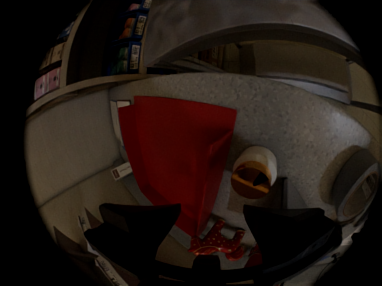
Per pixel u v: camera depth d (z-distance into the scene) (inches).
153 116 10.33
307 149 4.07
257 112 5.18
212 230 8.53
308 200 4.41
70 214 7.96
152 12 4.84
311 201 4.26
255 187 4.46
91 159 21.83
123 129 12.14
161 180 14.62
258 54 20.93
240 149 6.45
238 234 8.21
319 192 3.84
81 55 8.87
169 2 3.66
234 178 4.98
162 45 5.84
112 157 28.67
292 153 4.66
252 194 4.67
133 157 14.70
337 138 2.74
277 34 3.05
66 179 13.18
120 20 6.93
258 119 5.27
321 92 16.63
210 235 7.96
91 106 18.47
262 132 5.37
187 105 7.41
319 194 3.84
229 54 33.00
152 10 4.71
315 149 3.77
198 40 4.81
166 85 8.14
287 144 4.72
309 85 18.46
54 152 9.38
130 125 12.88
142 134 13.27
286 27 2.10
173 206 3.61
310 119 3.61
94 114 20.04
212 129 6.93
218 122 6.53
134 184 23.07
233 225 9.47
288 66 17.89
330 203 3.19
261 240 2.15
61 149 11.83
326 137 3.22
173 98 8.09
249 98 5.16
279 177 5.45
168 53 6.17
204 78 6.15
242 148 6.35
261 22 2.46
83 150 19.00
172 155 10.52
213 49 27.21
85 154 19.76
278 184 5.59
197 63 11.58
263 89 4.58
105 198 18.03
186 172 10.15
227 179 7.80
